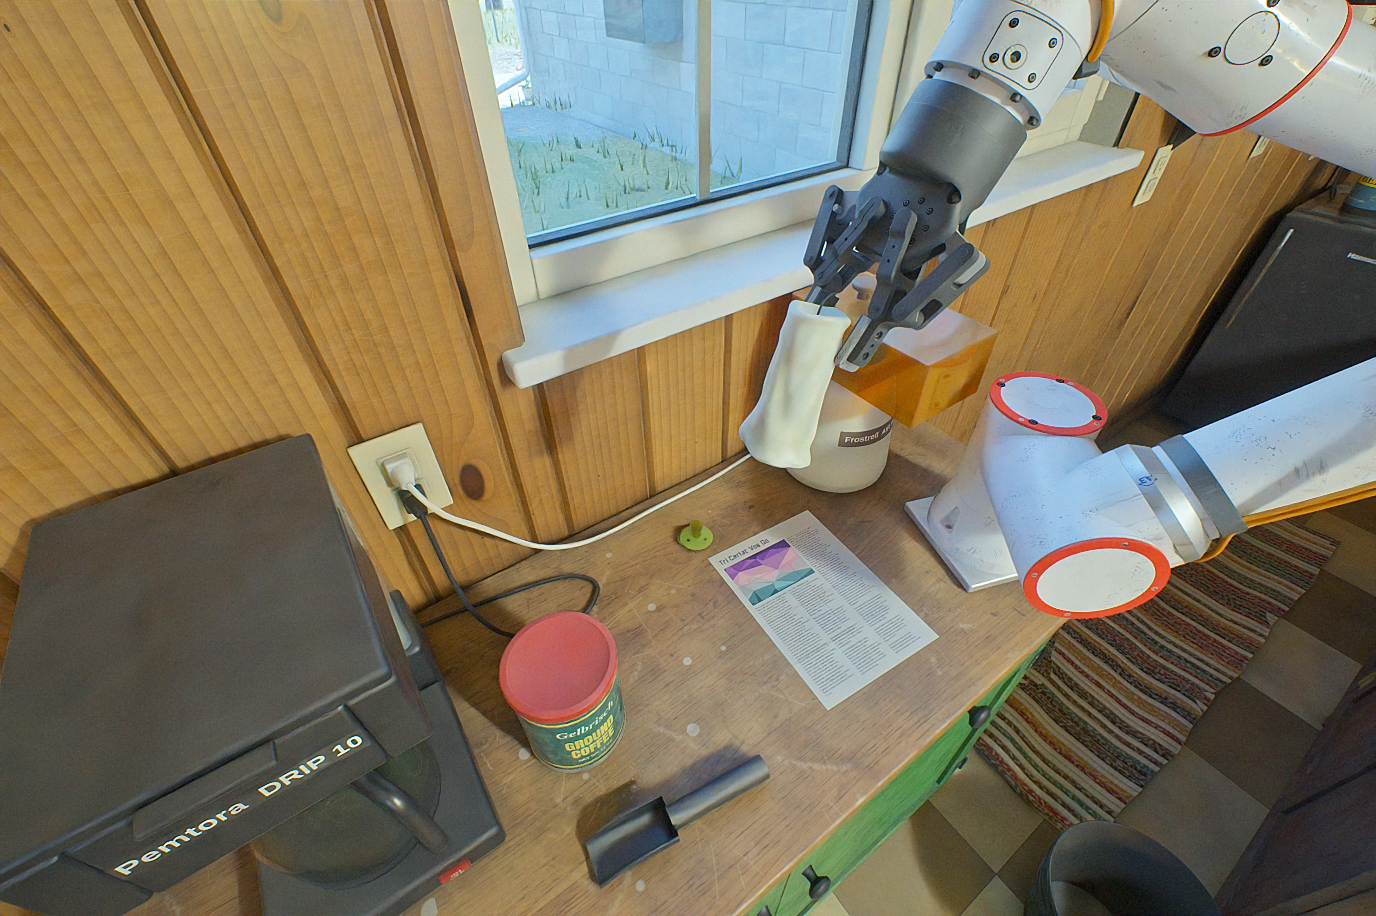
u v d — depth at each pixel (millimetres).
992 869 1246
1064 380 673
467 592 740
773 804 553
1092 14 316
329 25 394
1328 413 449
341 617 349
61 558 387
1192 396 2239
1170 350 2139
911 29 766
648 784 568
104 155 367
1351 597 1734
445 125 463
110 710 309
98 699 313
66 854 275
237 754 296
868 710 618
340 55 405
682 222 735
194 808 280
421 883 481
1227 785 1360
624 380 713
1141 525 503
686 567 763
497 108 550
